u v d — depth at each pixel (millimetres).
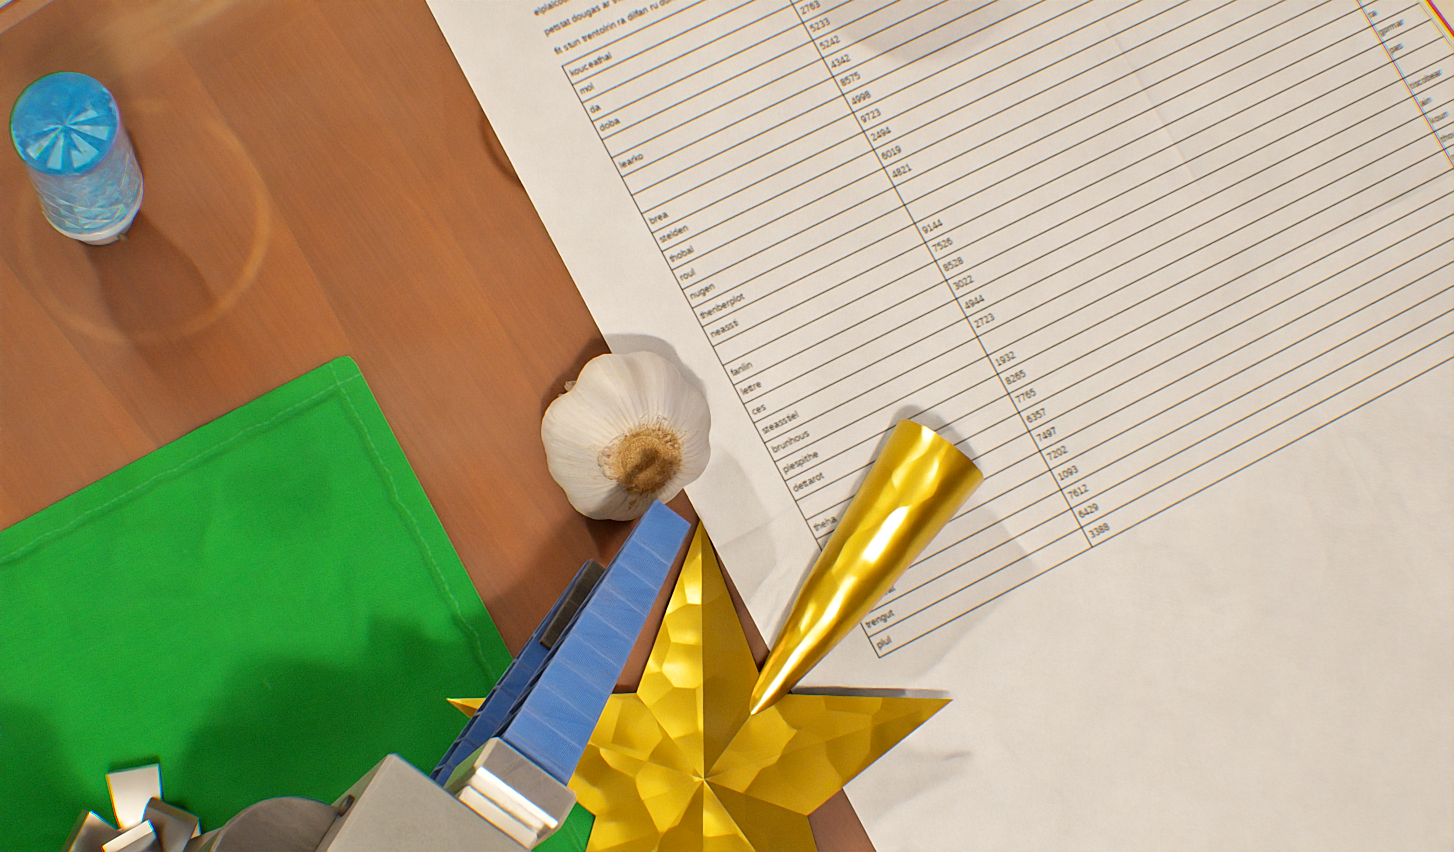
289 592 954
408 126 988
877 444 977
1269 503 983
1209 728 967
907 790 956
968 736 961
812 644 942
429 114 990
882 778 956
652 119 994
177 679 946
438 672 952
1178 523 980
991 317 989
